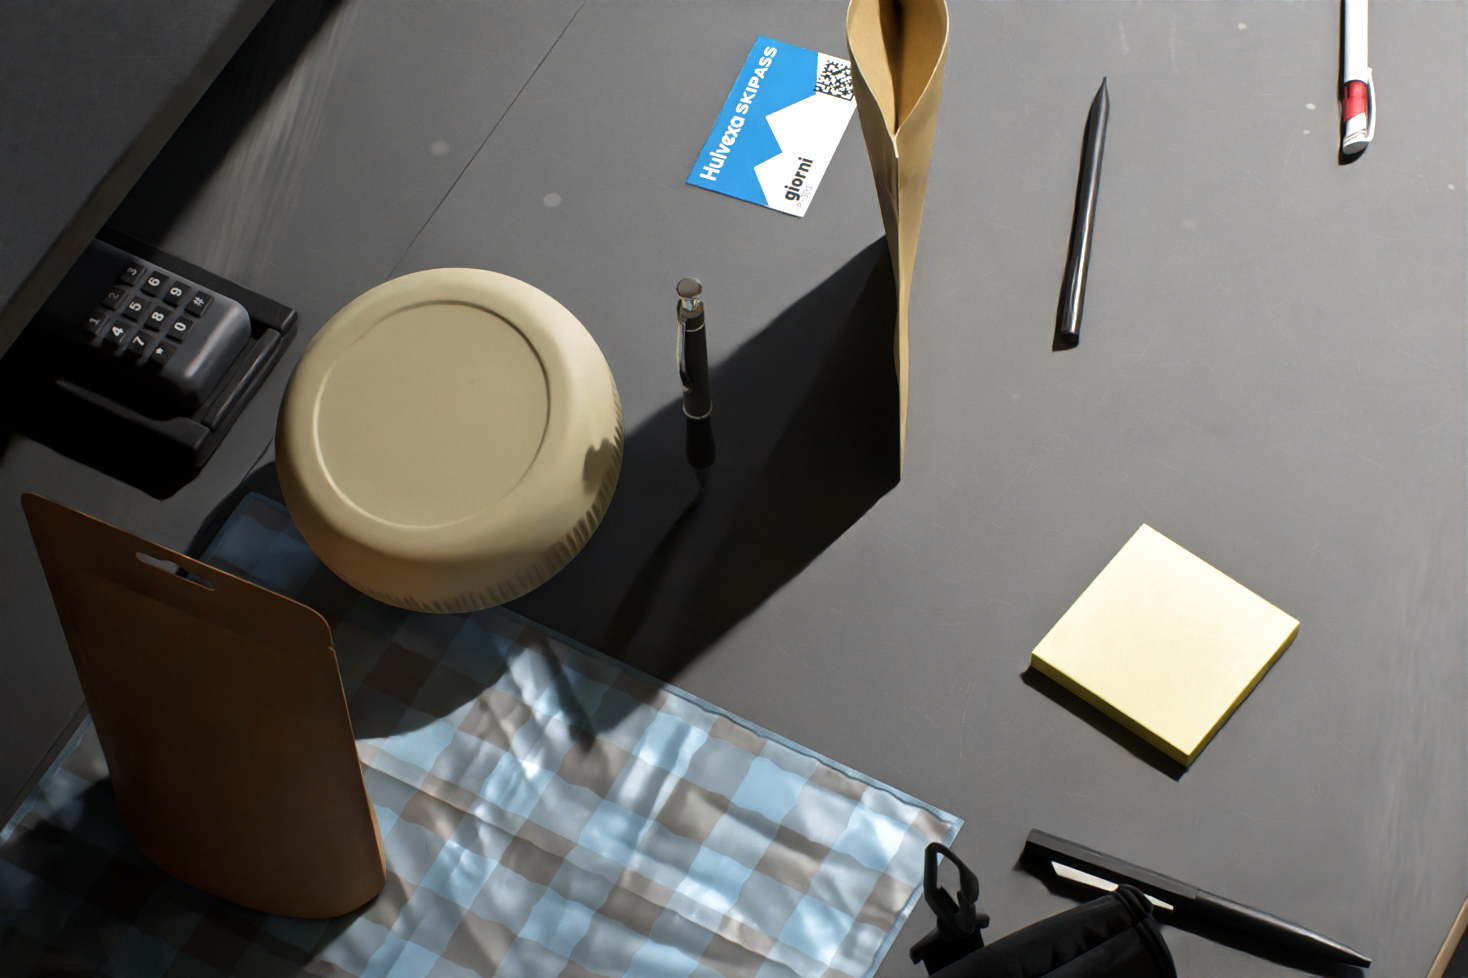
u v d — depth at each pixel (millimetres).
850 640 1647
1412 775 1604
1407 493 1674
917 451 1694
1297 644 1638
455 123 1795
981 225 1755
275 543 1681
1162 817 1599
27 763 1631
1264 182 1761
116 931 1588
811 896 1585
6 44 1519
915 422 1702
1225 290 1732
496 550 1596
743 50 1811
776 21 1819
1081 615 1637
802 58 1806
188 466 1704
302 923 1587
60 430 1716
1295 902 1577
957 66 1801
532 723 1631
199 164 1789
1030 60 1802
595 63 1810
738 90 1798
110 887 1598
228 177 1784
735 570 1667
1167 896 1571
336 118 1799
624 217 1764
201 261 1760
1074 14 1814
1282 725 1619
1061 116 1784
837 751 1620
